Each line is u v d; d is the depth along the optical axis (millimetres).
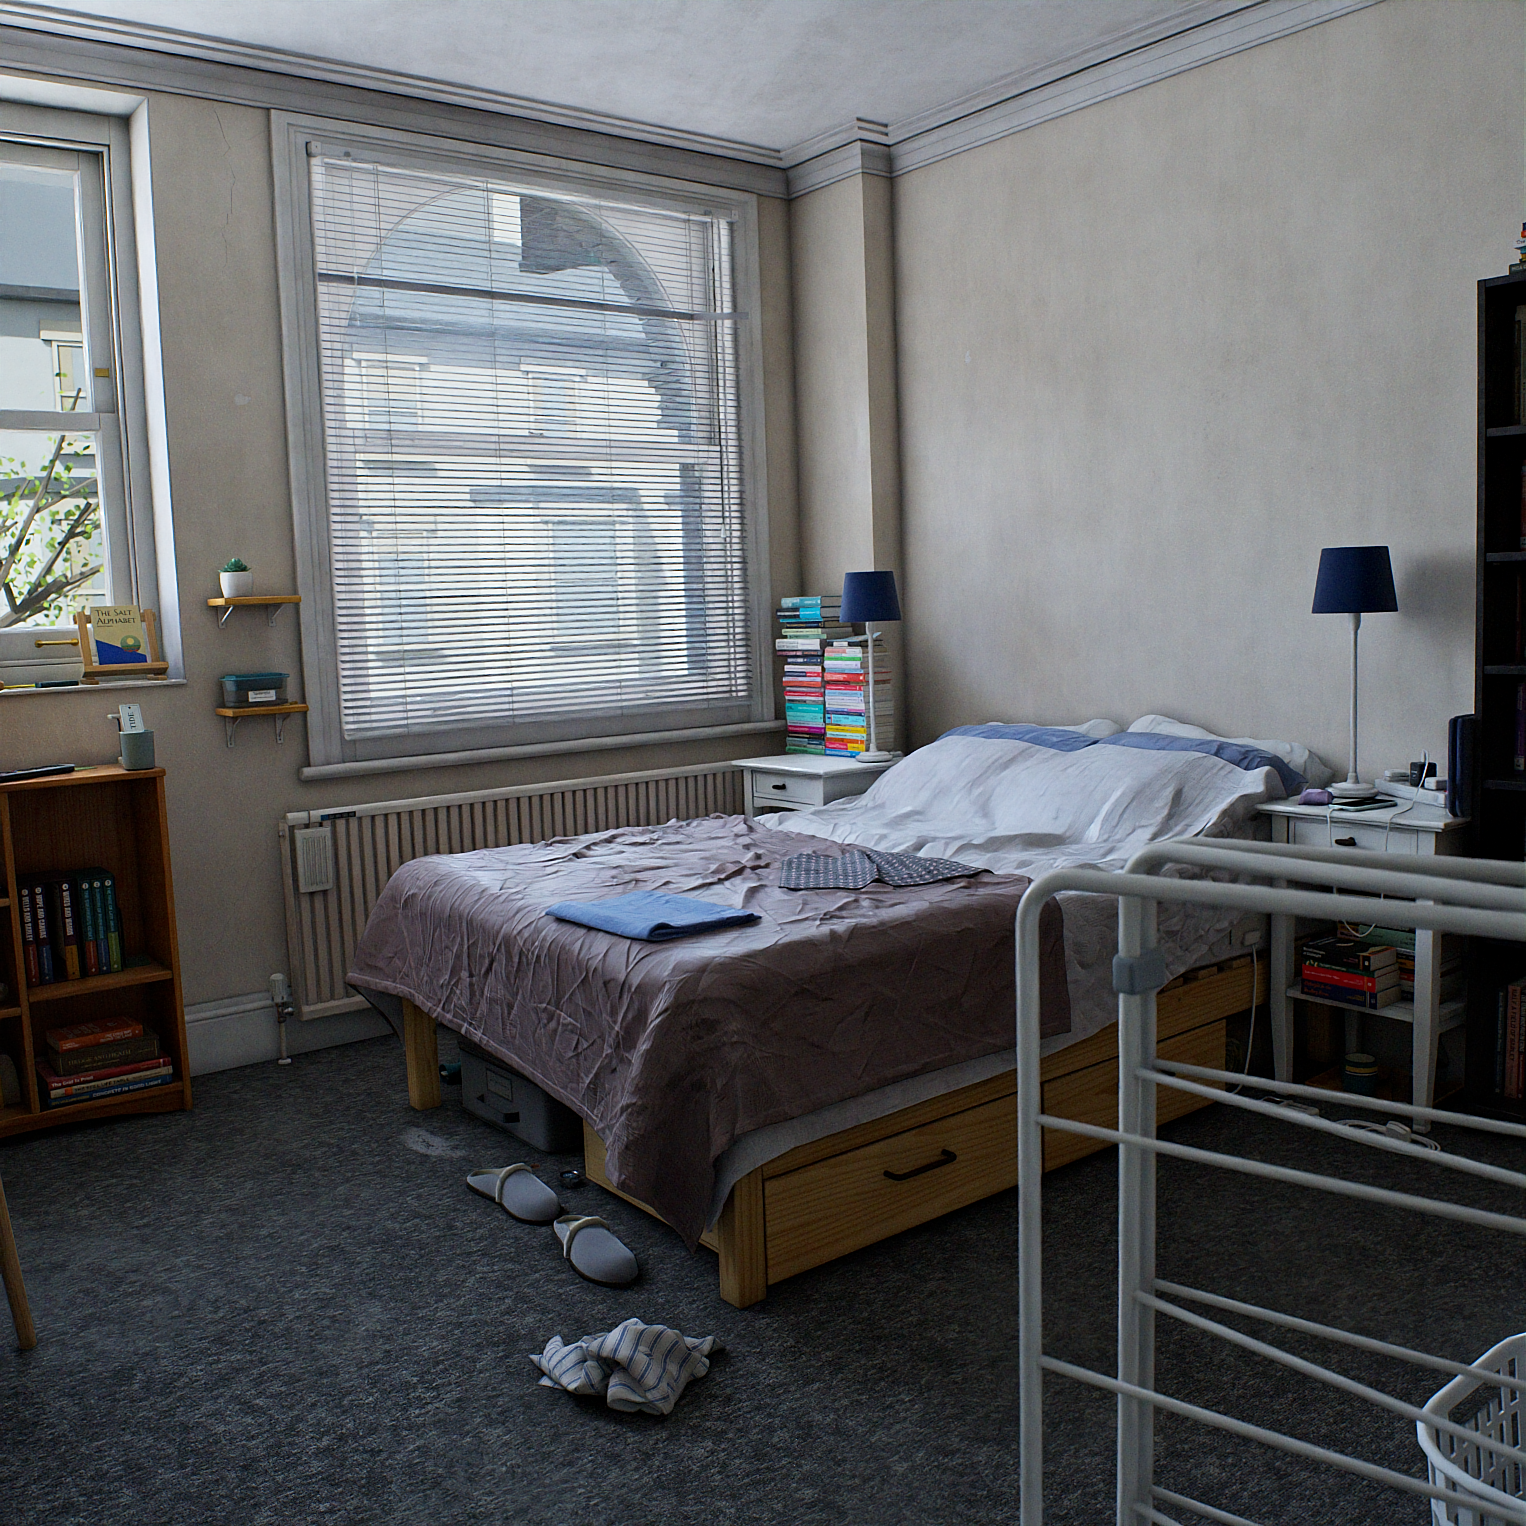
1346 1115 3180
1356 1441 1947
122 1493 1920
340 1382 2207
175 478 3643
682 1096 2372
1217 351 3704
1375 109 3290
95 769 3435
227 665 3760
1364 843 3098
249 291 3725
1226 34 3560
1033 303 4179
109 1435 2064
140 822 3553
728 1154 2341
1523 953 3131
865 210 4534
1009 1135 2804
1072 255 4047
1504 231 3087
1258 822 3327
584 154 4301
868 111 4230
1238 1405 2054
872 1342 2284
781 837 3556
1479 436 2873
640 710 4535
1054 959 2809
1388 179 3285
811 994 2465
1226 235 3645
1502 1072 3059
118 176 3669
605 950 2588
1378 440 3377
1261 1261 2501
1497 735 2978
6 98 3470
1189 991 3142
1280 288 3540
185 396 3644
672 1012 2367
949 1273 2512
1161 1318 2319
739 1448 2002
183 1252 2685
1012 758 3885
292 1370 2245
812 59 3800
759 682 4845
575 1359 2170
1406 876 874
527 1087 3165
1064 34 3670
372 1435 2057
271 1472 1968
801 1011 2445
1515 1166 2850
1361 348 3386
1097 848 3263
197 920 3754
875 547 4654
